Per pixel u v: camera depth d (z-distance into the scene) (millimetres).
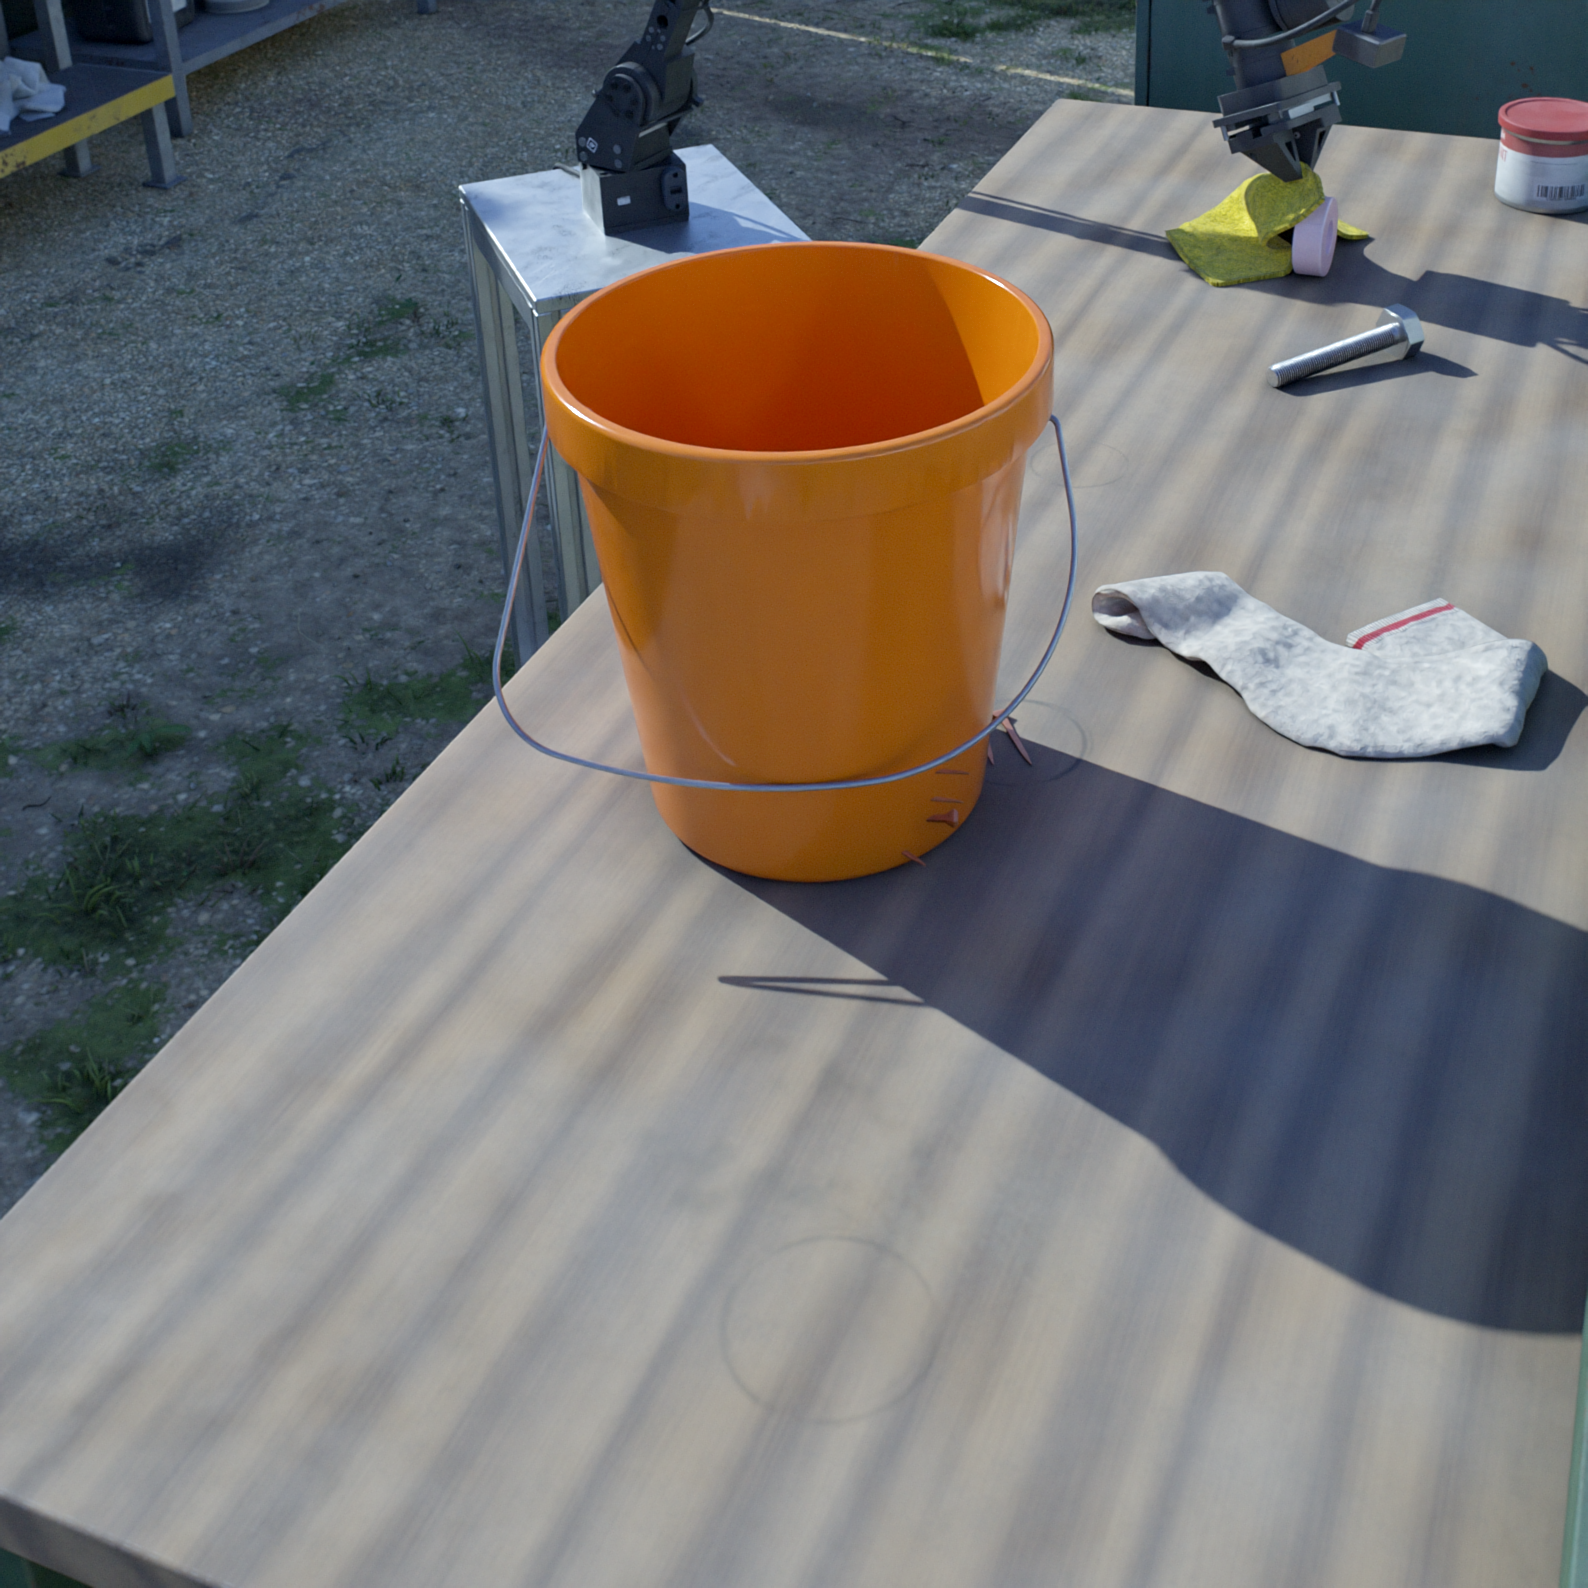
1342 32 1693
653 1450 797
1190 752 1186
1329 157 2061
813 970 1034
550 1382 826
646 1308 856
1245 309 1738
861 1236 886
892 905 1076
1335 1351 827
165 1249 891
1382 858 1097
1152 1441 794
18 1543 798
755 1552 759
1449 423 1541
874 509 961
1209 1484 777
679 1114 951
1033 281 1805
